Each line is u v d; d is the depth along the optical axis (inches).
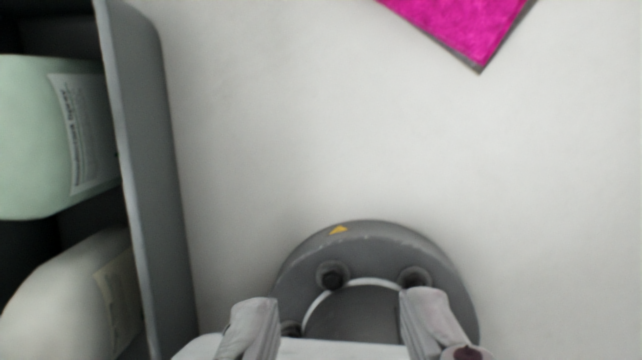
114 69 10.90
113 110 11.12
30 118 10.66
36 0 13.37
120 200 16.33
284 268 15.00
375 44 14.55
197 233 16.52
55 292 12.10
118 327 13.94
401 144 15.17
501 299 16.04
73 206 16.55
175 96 15.49
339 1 14.37
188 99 15.48
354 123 15.16
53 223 16.52
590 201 15.02
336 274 14.04
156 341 12.43
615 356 16.12
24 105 10.56
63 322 11.84
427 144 15.09
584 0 13.74
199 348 10.02
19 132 10.34
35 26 15.23
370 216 15.80
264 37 14.81
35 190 10.92
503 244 15.60
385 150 15.26
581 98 14.35
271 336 5.28
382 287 13.97
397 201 15.60
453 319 5.01
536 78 14.34
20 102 10.48
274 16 14.64
